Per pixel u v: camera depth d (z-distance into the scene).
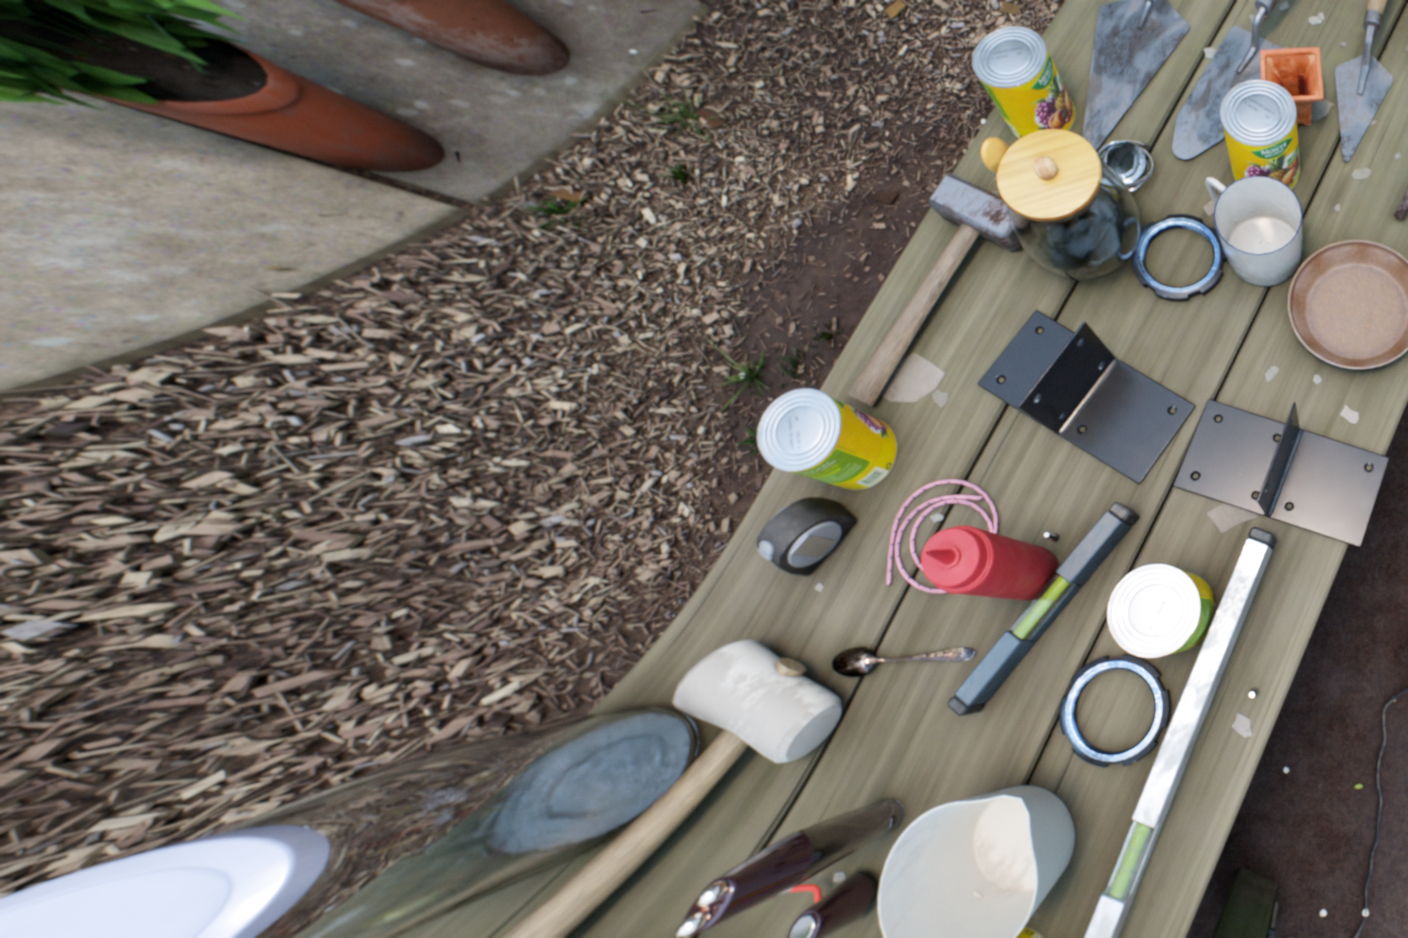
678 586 1.467
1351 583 1.533
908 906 0.585
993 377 0.800
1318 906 1.386
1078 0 0.926
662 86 1.742
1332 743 1.458
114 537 1.484
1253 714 0.732
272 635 1.451
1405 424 1.621
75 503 1.507
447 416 1.549
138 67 1.548
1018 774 0.709
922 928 0.583
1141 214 0.858
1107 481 0.781
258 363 1.551
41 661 1.457
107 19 1.531
